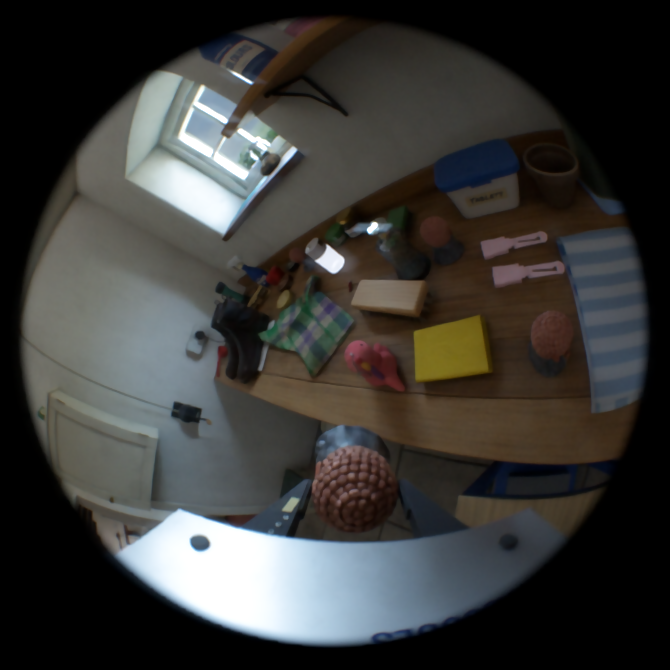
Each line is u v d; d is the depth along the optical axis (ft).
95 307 2.458
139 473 2.291
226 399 4.056
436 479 3.162
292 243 2.876
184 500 3.066
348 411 1.466
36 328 1.469
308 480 0.409
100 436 1.976
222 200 3.030
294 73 0.773
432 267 1.423
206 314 3.933
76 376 2.106
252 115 0.953
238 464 4.011
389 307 1.361
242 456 4.104
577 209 0.721
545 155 0.713
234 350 2.882
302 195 2.145
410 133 1.282
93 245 2.358
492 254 1.089
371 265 1.888
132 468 2.231
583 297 0.652
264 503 4.235
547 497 0.568
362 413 1.382
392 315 1.504
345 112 1.214
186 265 3.680
